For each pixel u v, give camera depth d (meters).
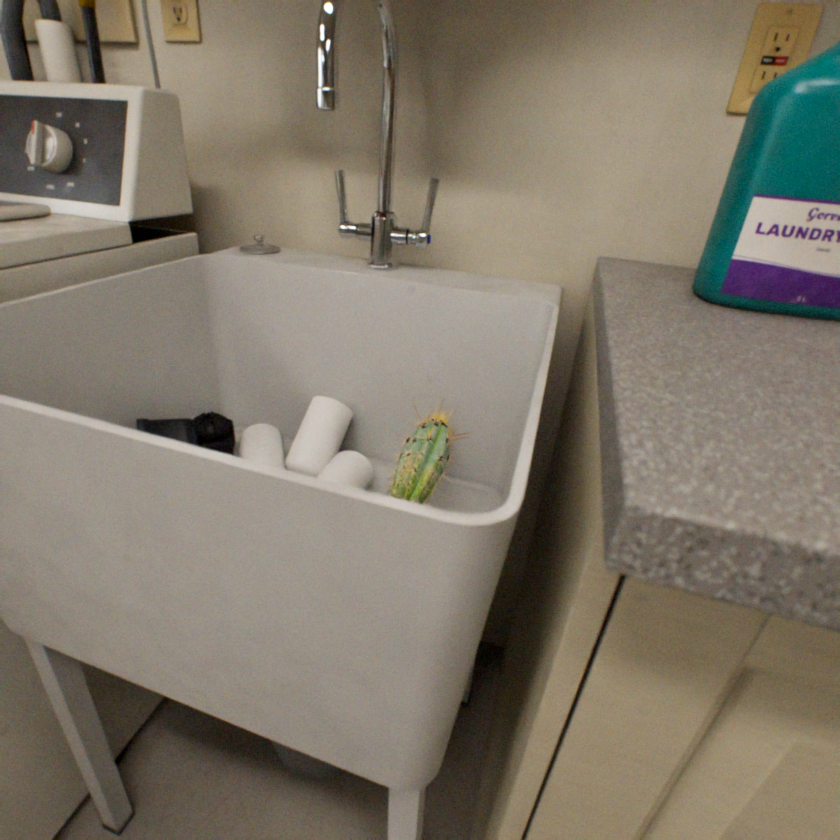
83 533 0.386
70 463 0.344
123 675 0.503
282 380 0.844
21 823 0.703
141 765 0.893
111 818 0.779
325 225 0.854
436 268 0.799
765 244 0.466
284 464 0.745
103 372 0.635
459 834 0.835
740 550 0.194
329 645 0.352
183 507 0.326
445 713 0.370
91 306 0.605
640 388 0.303
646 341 0.386
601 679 0.301
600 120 0.669
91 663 0.514
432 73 0.706
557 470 0.657
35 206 0.661
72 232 0.605
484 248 0.789
